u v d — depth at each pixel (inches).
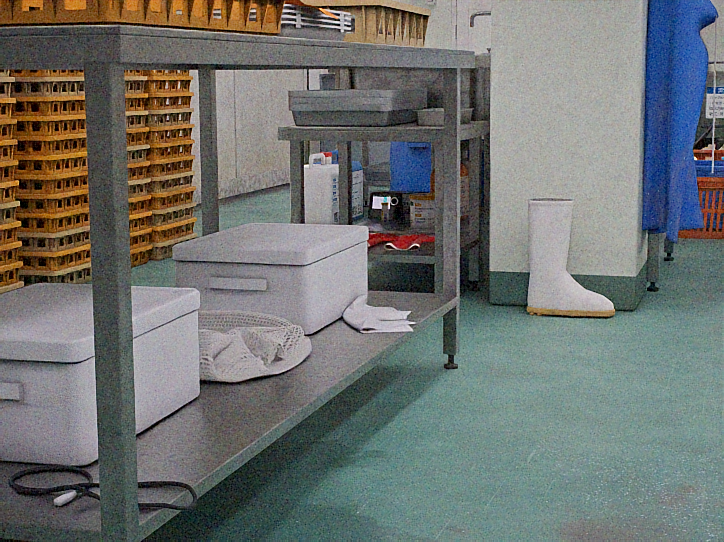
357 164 281.96
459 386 131.07
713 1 356.57
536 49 170.41
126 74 209.34
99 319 65.39
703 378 133.88
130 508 67.00
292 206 172.97
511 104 172.38
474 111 191.76
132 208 212.49
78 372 77.18
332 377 100.97
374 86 194.22
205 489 76.11
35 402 77.91
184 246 118.69
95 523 68.31
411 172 260.58
